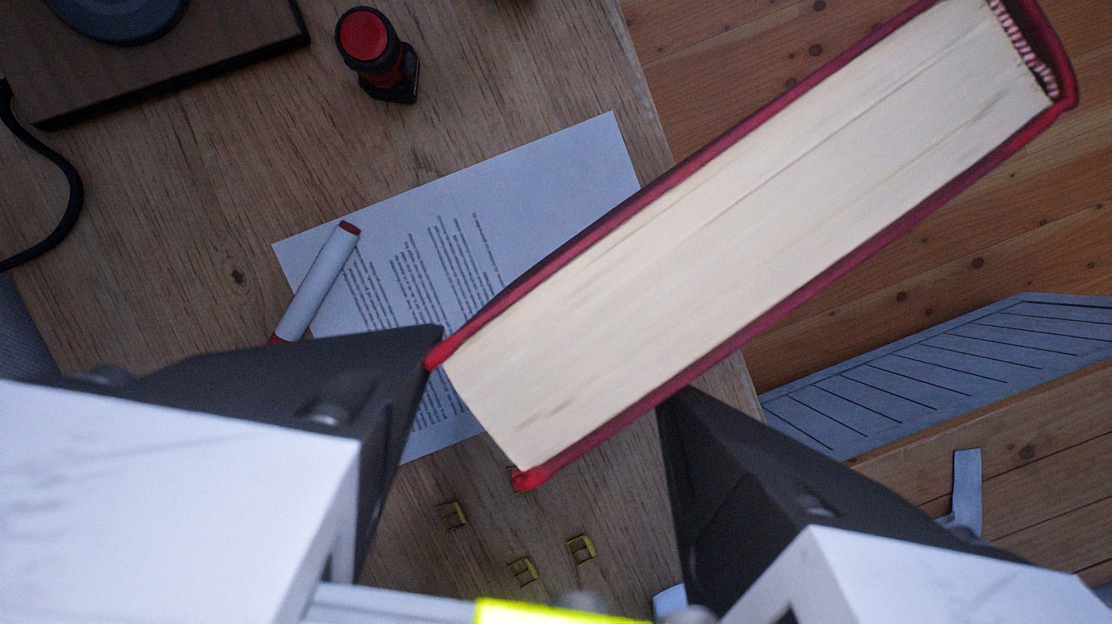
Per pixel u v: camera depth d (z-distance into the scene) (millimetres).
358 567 73
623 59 304
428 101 302
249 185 302
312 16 294
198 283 306
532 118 306
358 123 301
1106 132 1192
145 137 296
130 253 303
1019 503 787
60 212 299
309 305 295
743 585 71
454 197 307
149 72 278
